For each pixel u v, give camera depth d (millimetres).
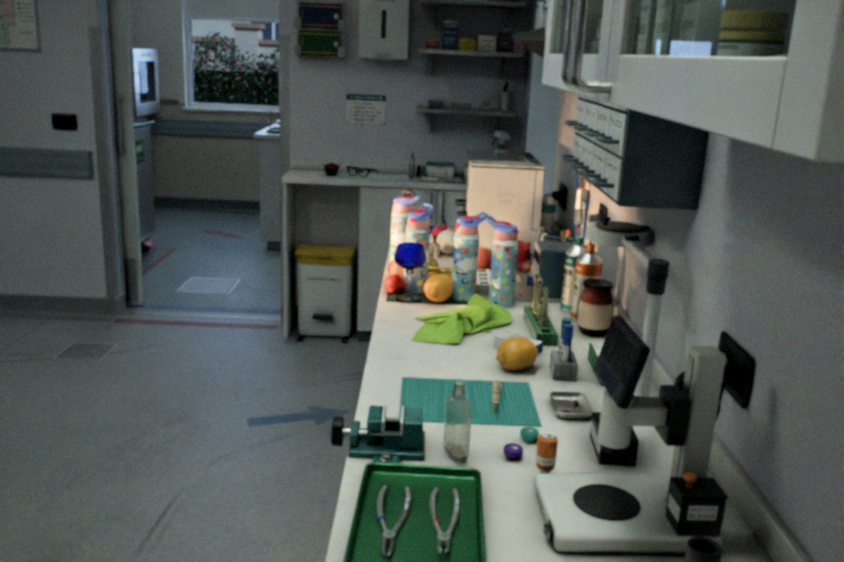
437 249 2607
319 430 3362
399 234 2406
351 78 4250
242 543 2580
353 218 4458
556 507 1139
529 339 1830
